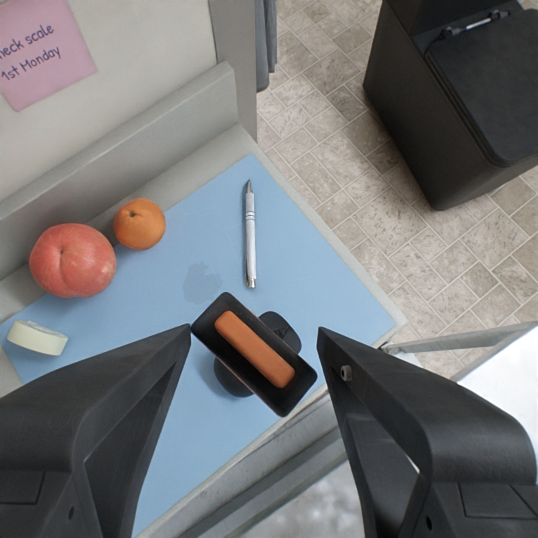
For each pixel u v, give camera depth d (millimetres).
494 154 938
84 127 362
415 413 73
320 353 140
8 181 357
